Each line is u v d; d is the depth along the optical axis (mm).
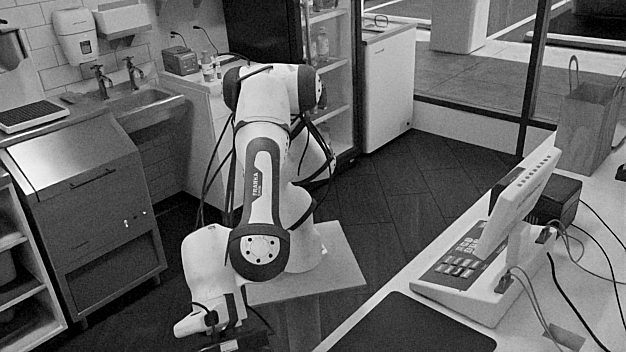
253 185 883
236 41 3231
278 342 2311
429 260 1376
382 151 3940
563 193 1380
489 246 1108
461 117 3941
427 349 1107
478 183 3437
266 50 3076
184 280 2727
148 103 2902
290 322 1660
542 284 1270
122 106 2795
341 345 1130
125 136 2355
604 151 1775
